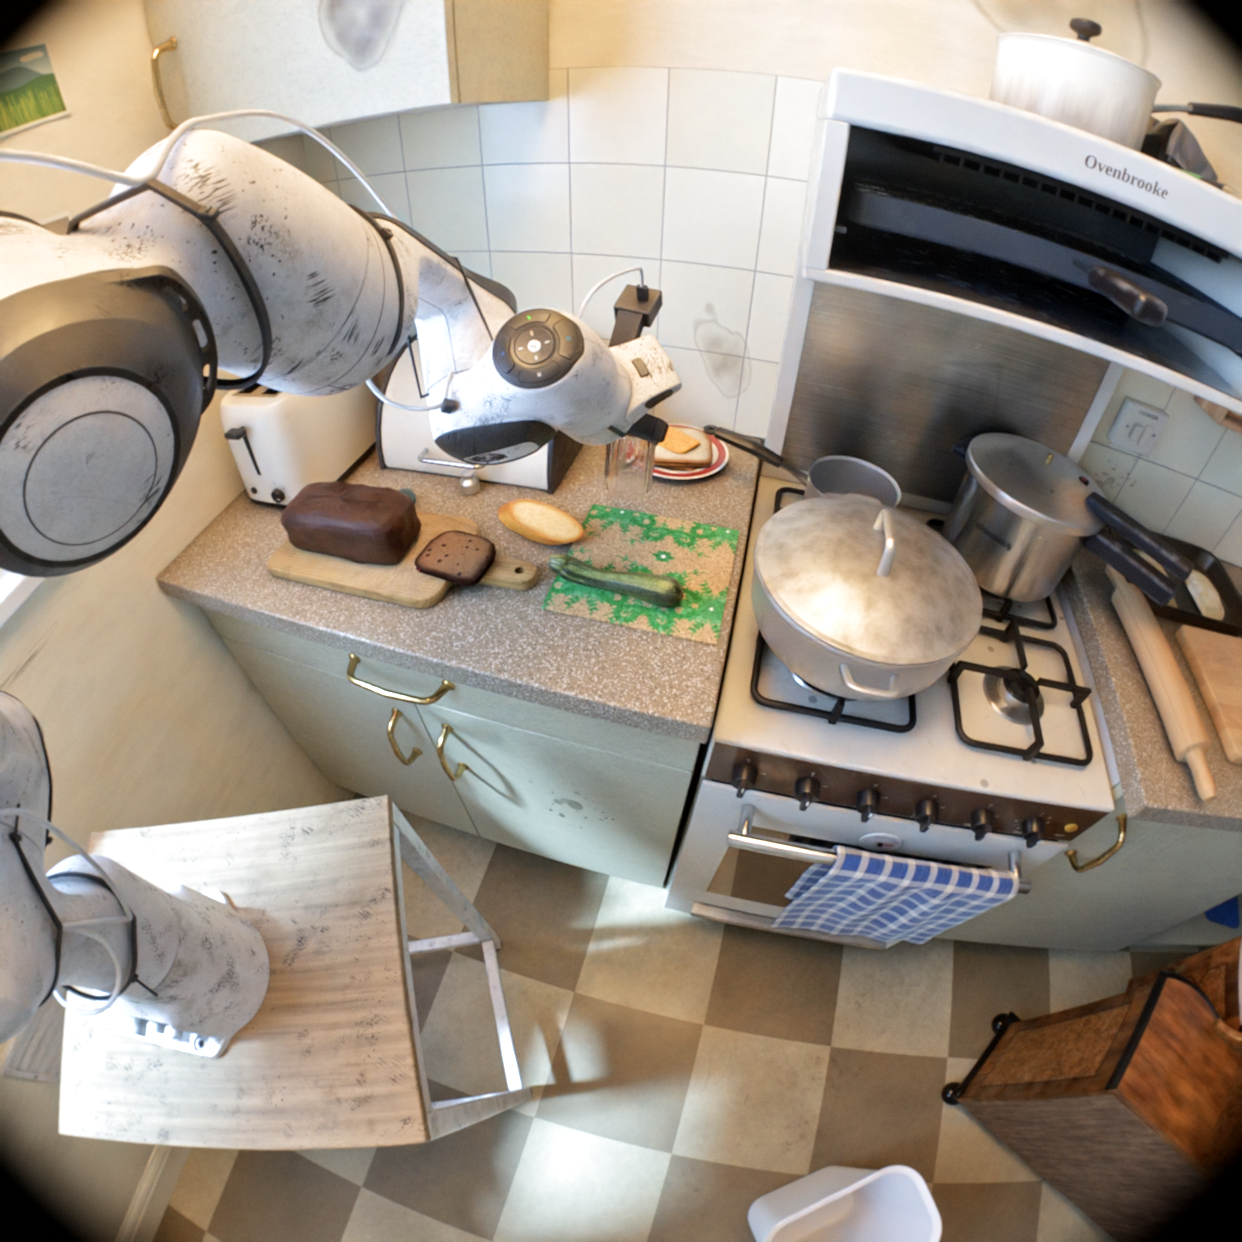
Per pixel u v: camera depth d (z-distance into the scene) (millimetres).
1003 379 760
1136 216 361
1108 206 368
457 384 464
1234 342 378
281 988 469
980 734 658
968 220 420
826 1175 797
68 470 127
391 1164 860
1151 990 610
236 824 588
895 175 622
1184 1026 549
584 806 961
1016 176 392
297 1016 452
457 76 477
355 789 1307
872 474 863
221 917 468
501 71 544
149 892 365
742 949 1228
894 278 472
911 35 499
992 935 1020
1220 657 642
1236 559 826
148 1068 382
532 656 675
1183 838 610
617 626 709
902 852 754
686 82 627
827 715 664
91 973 277
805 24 530
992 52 477
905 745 651
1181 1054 521
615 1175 879
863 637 548
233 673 978
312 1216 749
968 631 562
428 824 1433
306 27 426
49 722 595
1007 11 429
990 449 731
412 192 828
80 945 259
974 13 448
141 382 141
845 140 385
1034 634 773
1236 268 391
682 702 634
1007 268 605
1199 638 670
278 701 1048
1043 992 1077
